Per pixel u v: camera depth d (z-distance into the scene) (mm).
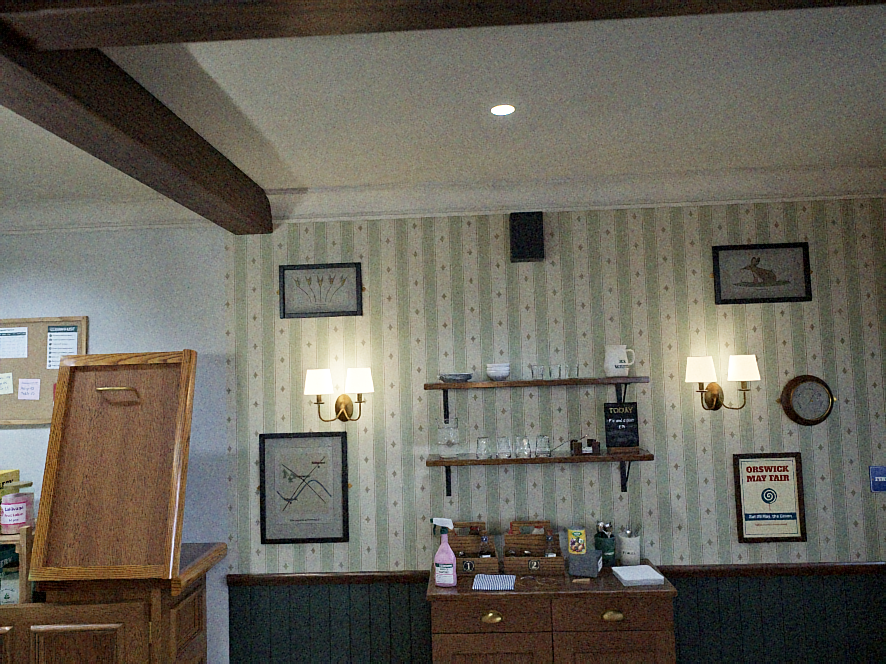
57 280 3042
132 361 2654
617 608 2452
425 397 2935
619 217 2947
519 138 2356
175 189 2230
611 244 2941
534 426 2906
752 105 2119
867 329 2870
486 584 2550
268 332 2984
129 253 3035
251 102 1961
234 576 2904
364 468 2927
